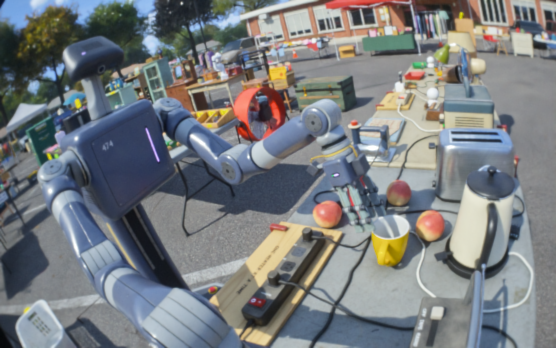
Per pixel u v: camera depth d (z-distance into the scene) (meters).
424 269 0.613
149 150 0.788
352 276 0.660
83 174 0.613
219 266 1.865
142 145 0.765
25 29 19.472
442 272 0.585
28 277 1.952
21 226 3.178
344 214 0.892
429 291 0.545
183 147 1.898
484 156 0.681
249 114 3.156
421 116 1.491
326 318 0.566
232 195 2.698
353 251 0.738
